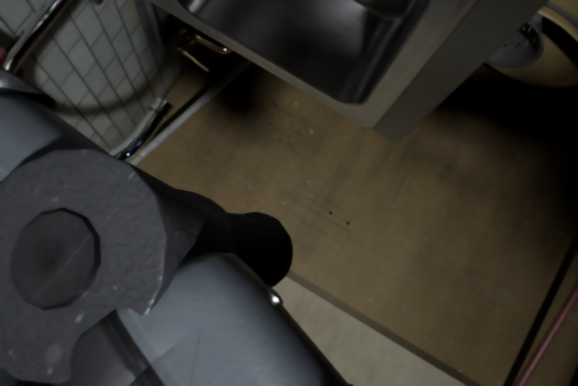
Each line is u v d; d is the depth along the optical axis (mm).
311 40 863
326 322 1382
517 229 1486
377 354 1375
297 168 1471
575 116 1583
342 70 857
